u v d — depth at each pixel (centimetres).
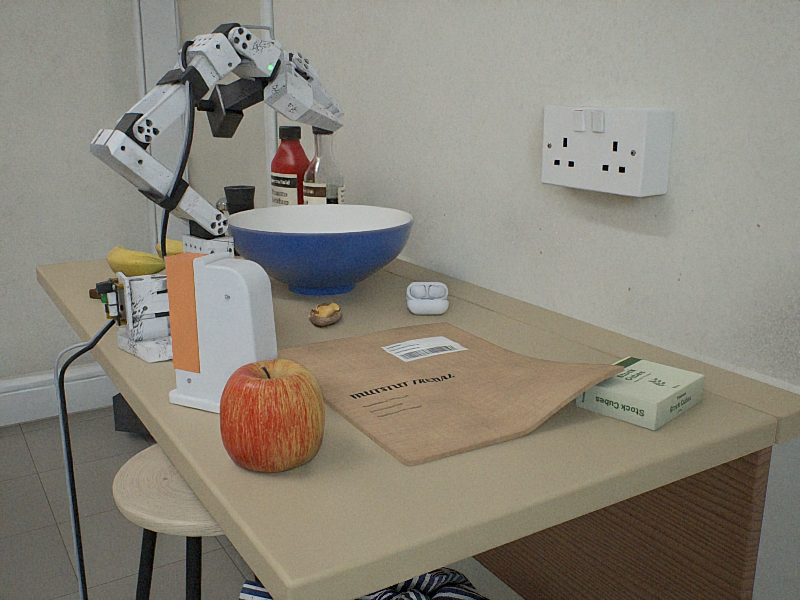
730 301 74.9
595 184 82.3
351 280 100.6
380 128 125.4
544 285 97.2
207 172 262.4
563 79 89.8
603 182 81.4
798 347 69.7
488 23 99.6
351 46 129.8
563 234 93.1
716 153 74.1
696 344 78.9
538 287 98.2
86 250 247.6
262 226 111.8
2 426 244.2
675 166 78.3
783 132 68.2
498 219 103.1
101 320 91.4
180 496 112.3
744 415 65.4
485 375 71.9
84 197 243.8
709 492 77.5
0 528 187.6
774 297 71.0
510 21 96.1
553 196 93.7
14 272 238.1
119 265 110.9
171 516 107.0
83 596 82.2
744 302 73.7
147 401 67.9
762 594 76.2
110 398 260.5
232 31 77.2
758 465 72.5
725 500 76.0
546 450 58.9
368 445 59.6
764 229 71.0
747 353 74.1
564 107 84.7
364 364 75.1
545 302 97.4
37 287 242.4
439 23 108.4
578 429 62.5
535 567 102.8
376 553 45.8
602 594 92.6
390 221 111.7
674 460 58.7
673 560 82.6
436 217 115.3
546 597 101.7
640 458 57.7
